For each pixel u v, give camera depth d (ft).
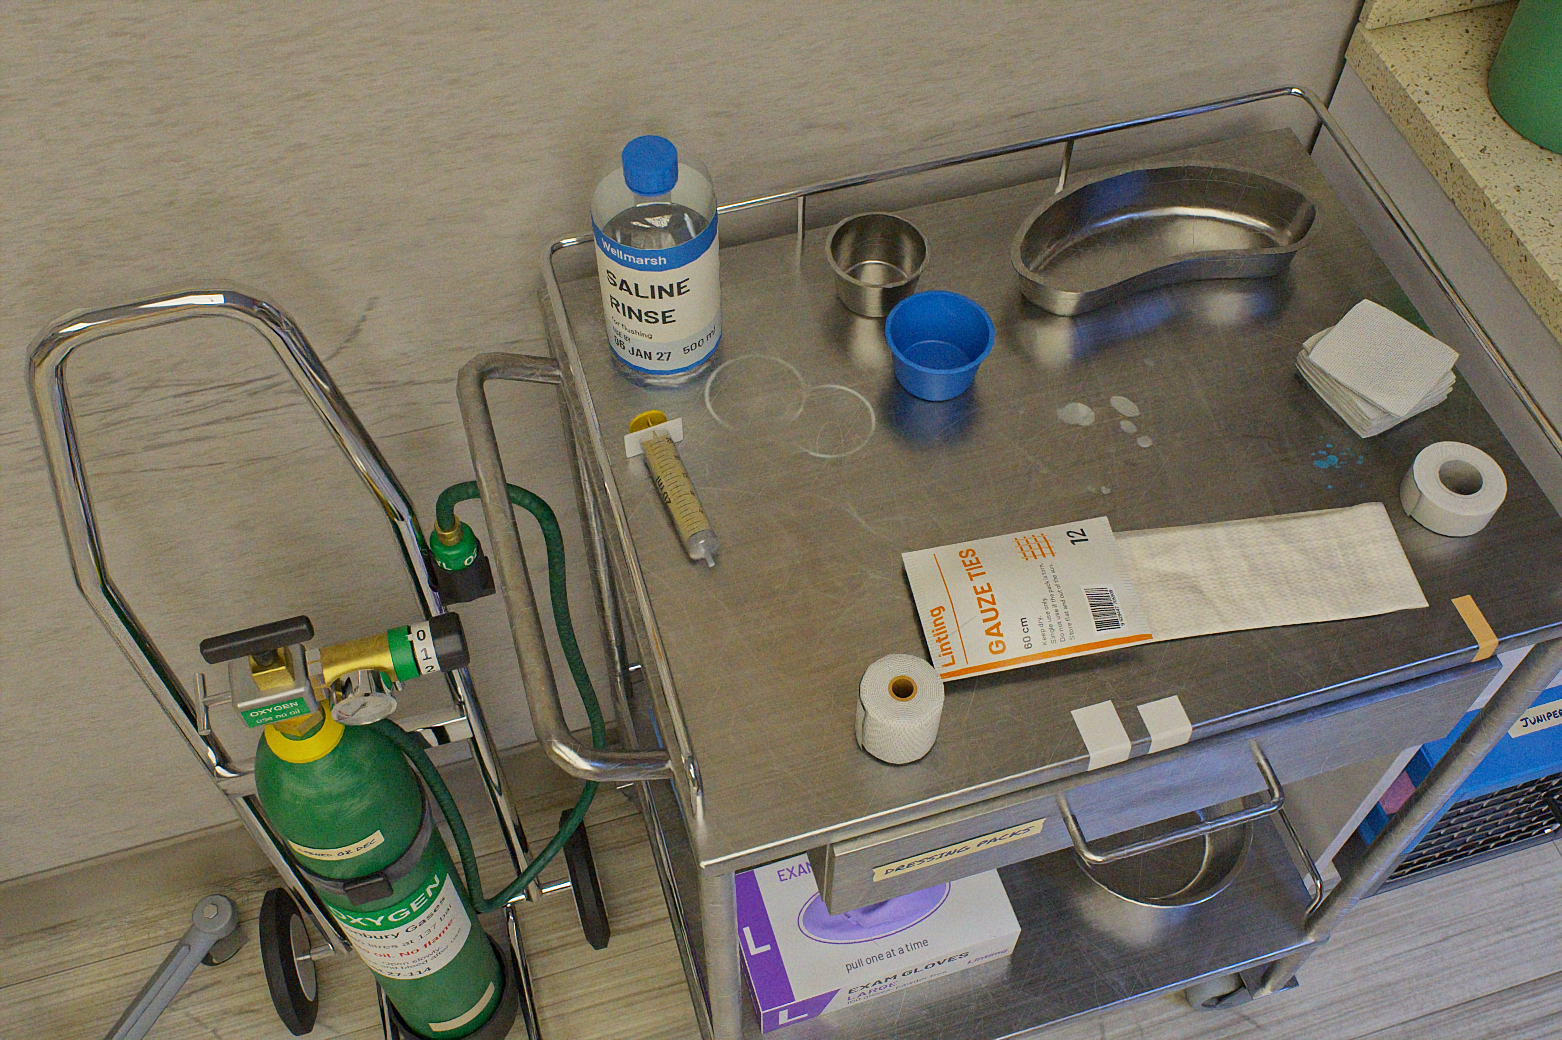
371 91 3.190
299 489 4.138
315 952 5.280
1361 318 3.406
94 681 4.568
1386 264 3.974
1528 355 3.522
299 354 3.049
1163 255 3.626
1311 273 3.602
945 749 2.923
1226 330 3.504
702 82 3.423
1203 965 4.683
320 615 4.633
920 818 2.933
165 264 3.396
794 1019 4.539
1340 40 3.912
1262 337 3.493
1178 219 3.691
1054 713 2.966
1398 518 3.221
